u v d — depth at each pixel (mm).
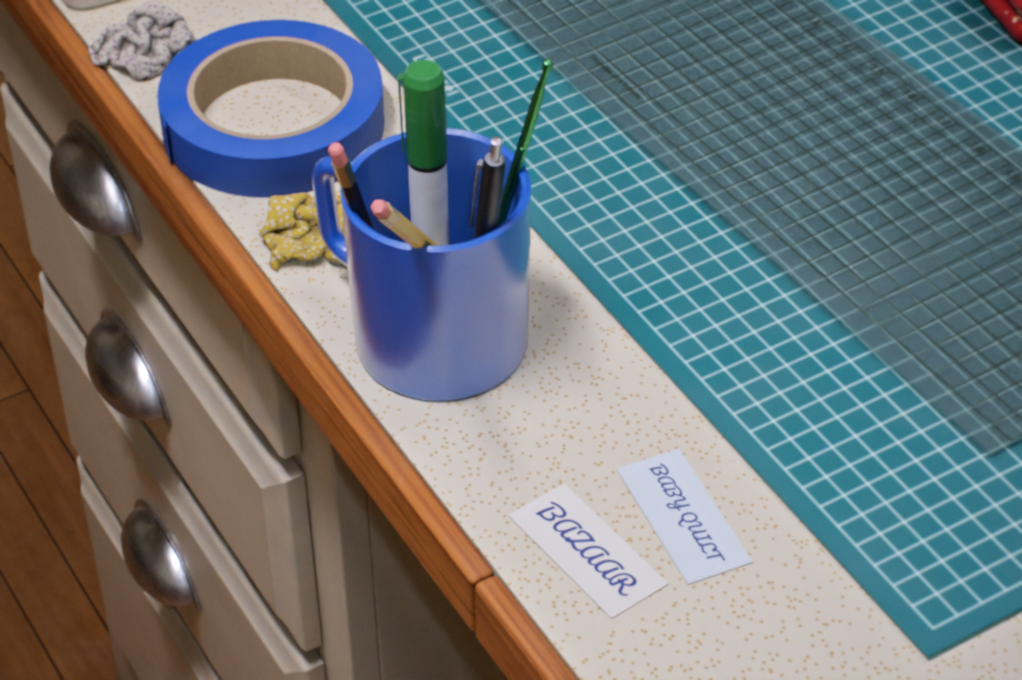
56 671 2049
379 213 893
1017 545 963
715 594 949
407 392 1027
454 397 1026
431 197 1010
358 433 1018
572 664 924
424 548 994
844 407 1021
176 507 1520
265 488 1303
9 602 2106
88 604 2104
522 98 1179
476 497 988
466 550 967
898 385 1030
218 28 1228
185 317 1311
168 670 1751
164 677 1776
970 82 1186
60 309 1635
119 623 1859
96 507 1776
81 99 1226
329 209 1052
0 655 2062
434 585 1352
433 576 997
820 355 1044
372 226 993
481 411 1025
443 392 1023
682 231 1105
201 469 1414
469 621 977
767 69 1190
